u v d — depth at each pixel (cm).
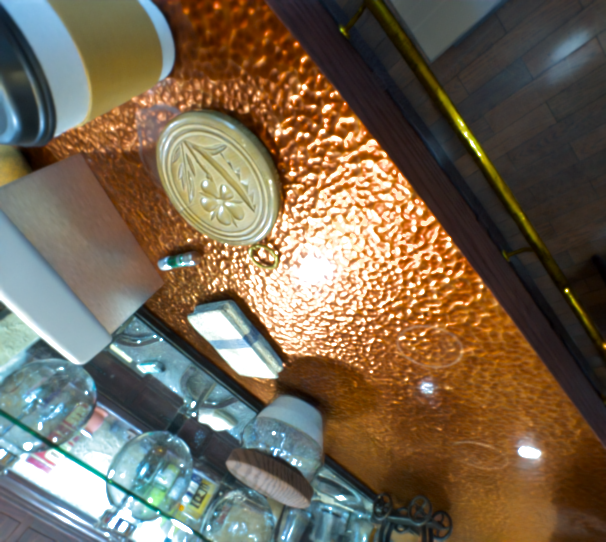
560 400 25.3
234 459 35.4
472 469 37.8
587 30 78.9
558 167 100.3
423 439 37.5
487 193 113.6
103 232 30.2
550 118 93.2
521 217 93.9
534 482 34.6
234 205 24.1
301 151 20.1
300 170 21.0
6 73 11.1
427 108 103.9
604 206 102.1
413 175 19.8
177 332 43.9
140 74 16.6
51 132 13.6
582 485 31.6
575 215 107.1
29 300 24.5
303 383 39.5
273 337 35.3
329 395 39.0
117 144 25.6
